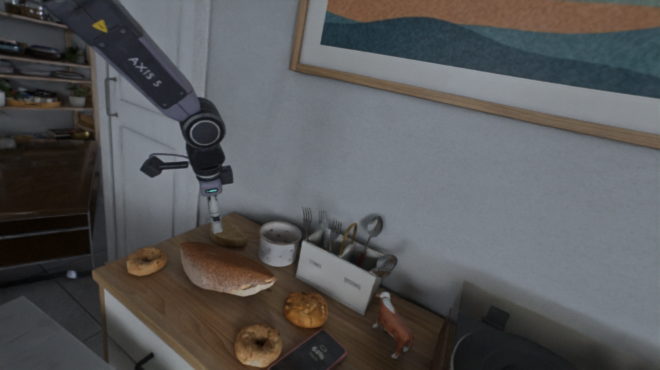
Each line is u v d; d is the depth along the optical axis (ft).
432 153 2.220
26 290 4.795
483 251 2.181
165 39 3.441
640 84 1.586
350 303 2.278
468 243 2.222
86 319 4.510
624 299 1.837
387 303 2.072
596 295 1.900
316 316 2.043
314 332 2.009
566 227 1.902
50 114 10.756
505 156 1.989
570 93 1.728
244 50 2.890
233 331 1.889
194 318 1.921
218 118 1.302
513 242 2.070
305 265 2.424
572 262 1.925
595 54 1.645
